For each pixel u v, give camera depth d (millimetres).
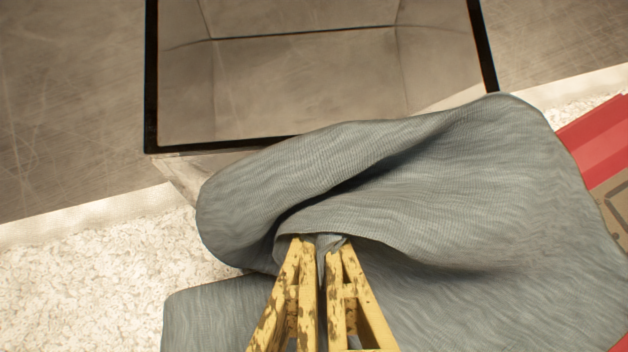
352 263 99
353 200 100
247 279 168
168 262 173
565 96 194
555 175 107
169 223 177
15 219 182
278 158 99
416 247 95
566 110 192
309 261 100
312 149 96
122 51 204
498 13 211
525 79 201
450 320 127
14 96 197
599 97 194
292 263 100
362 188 111
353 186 112
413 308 126
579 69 203
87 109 196
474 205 100
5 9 210
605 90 195
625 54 205
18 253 173
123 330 166
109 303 168
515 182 103
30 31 206
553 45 206
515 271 119
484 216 98
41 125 193
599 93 194
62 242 175
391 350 81
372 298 91
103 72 201
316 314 93
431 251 95
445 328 127
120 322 166
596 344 123
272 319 88
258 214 102
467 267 104
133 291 170
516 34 208
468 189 104
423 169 111
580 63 204
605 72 197
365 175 113
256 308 164
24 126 193
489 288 124
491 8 212
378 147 95
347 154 95
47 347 164
